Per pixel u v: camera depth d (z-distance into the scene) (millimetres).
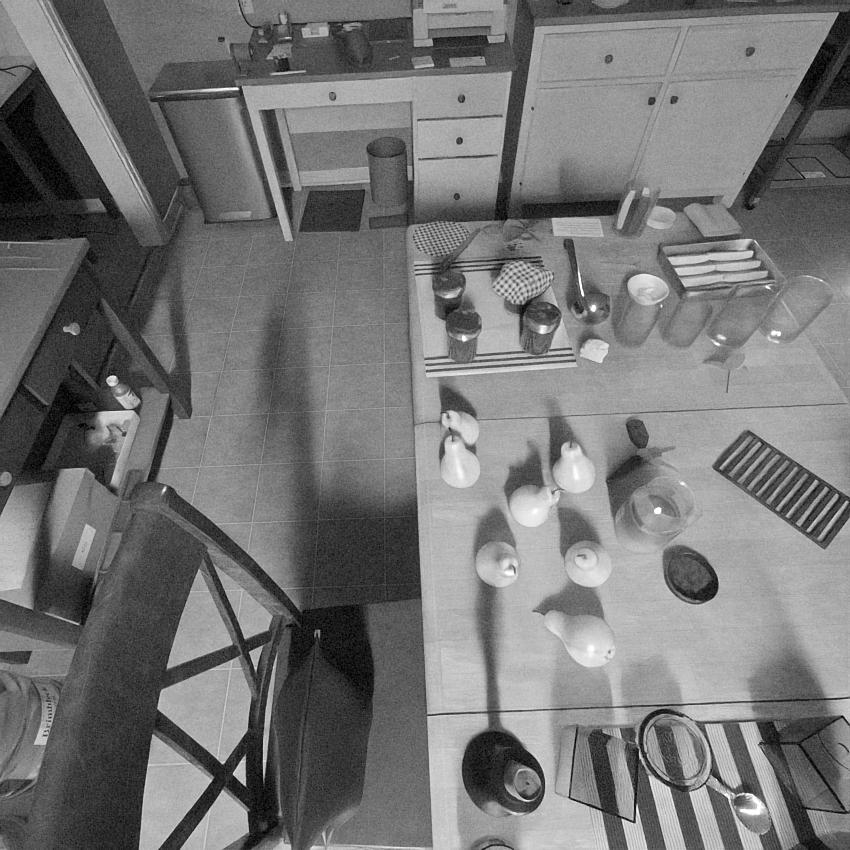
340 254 2450
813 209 2529
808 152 2572
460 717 693
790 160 2537
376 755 921
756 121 2180
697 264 1178
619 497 869
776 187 2413
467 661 733
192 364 2084
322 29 2068
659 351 1050
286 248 2492
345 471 1778
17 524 1308
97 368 2091
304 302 2269
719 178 2398
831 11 1842
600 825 620
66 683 531
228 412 1939
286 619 1038
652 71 2002
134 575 613
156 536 648
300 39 2079
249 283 2355
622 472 888
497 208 2619
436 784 657
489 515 859
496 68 1882
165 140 2579
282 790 720
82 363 2110
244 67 1943
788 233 2430
